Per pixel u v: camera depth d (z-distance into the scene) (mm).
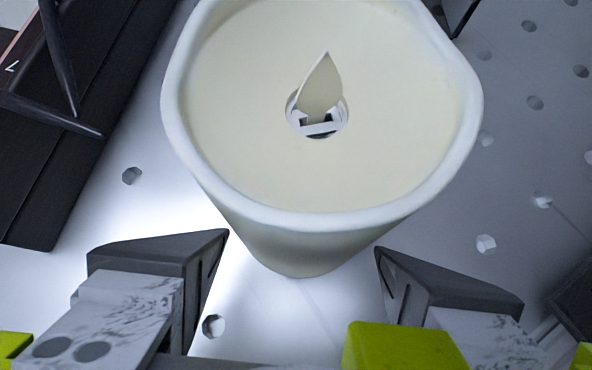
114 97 202
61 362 61
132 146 206
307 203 74
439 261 188
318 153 85
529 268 189
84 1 164
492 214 199
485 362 75
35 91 148
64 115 130
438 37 85
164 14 234
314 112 90
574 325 154
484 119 223
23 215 157
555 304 157
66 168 177
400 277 110
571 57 246
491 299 87
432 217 197
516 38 250
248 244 118
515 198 204
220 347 168
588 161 226
